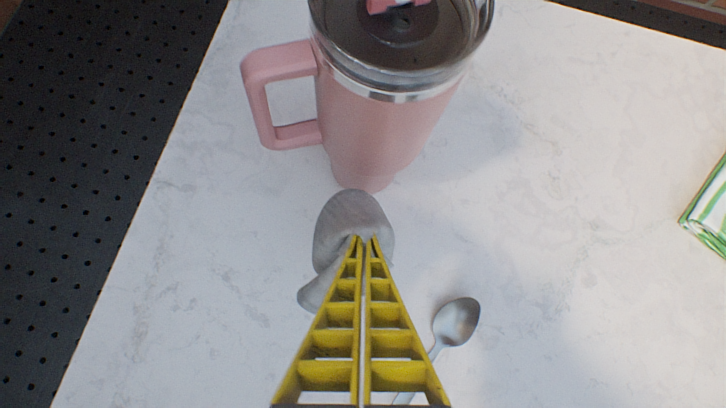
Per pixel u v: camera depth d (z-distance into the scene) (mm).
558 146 486
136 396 387
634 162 487
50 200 431
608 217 466
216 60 487
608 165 483
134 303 409
